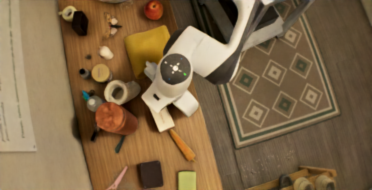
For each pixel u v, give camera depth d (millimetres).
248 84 1805
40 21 802
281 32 1737
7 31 567
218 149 1732
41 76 728
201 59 676
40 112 668
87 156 916
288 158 1712
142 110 947
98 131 932
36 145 598
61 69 913
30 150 555
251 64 1830
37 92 678
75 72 969
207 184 905
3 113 484
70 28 1000
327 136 1753
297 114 1773
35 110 641
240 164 1716
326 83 1815
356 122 1772
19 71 593
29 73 655
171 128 938
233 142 1736
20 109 558
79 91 956
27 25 697
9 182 445
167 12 1015
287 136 1751
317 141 1746
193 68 702
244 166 1714
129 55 960
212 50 674
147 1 1022
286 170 1710
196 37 678
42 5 845
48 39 845
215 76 684
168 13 1014
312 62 1841
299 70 1829
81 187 803
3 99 496
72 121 896
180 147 903
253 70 1823
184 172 887
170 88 649
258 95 1793
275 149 1735
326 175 1308
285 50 1853
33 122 614
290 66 1833
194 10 1895
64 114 839
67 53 981
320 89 1806
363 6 1929
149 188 872
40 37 779
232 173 1705
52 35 892
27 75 641
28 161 540
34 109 637
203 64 680
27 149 543
